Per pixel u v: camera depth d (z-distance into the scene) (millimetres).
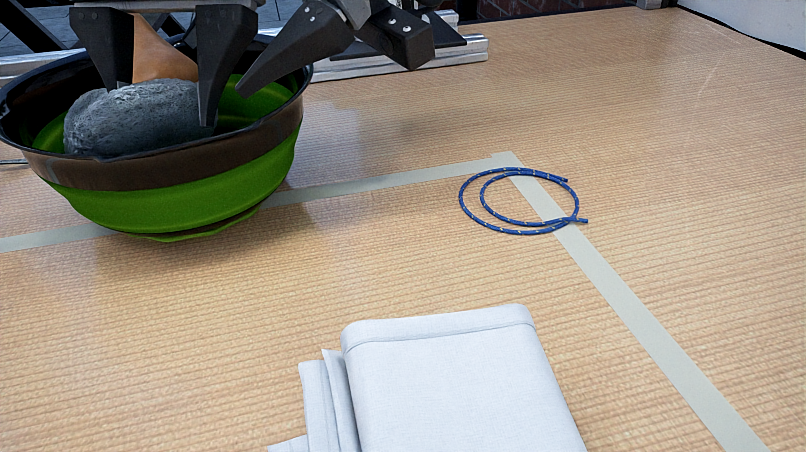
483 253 431
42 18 4087
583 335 361
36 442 310
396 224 465
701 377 332
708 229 447
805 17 743
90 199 393
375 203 490
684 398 321
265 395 331
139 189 380
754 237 438
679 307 379
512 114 626
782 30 772
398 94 679
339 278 412
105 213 409
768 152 542
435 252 434
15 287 414
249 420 317
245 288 407
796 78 684
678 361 342
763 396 321
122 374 346
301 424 314
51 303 400
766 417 310
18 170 555
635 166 528
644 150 552
